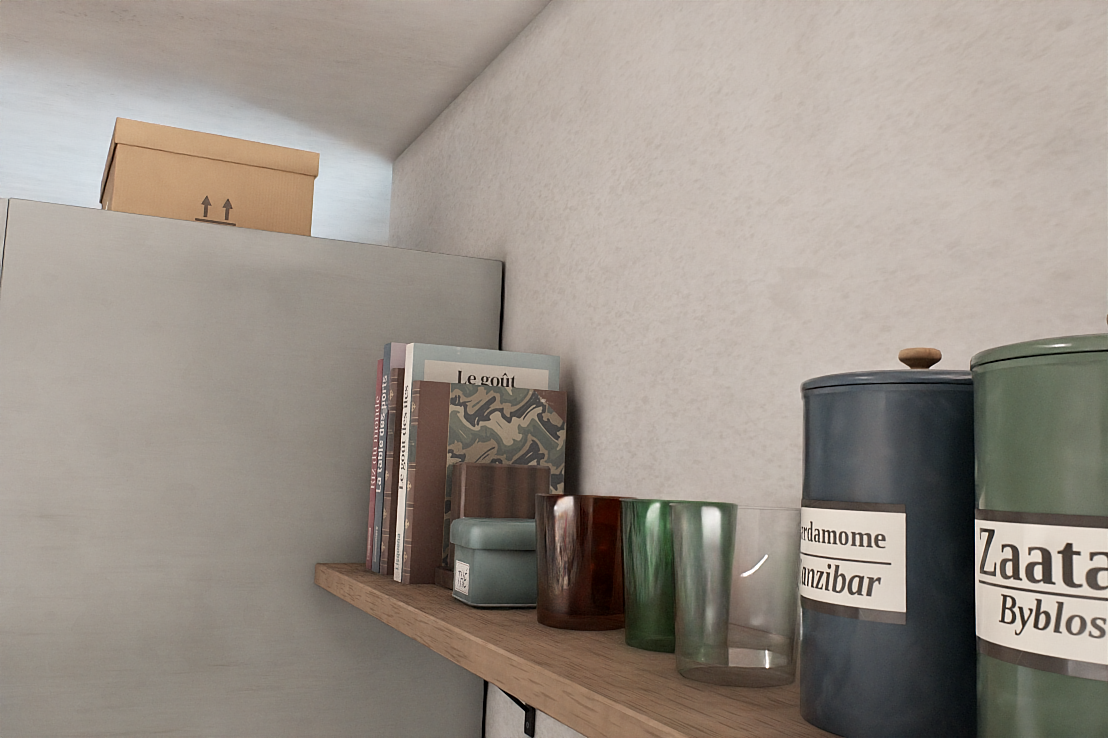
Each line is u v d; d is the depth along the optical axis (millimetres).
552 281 1192
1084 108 546
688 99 935
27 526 1083
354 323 1246
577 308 1122
